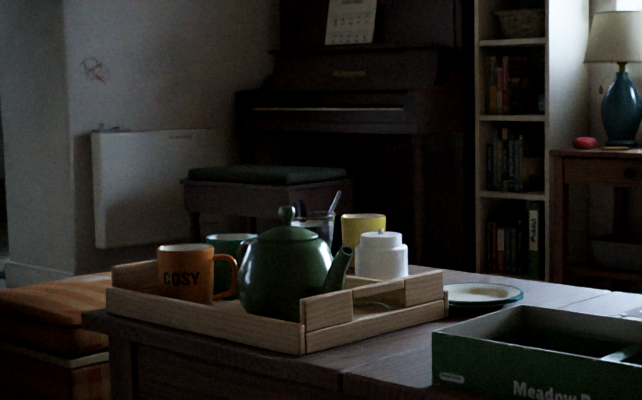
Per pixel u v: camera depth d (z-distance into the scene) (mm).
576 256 3941
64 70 3863
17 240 4194
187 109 4284
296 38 4509
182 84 4258
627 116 3611
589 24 3935
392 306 1535
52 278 4014
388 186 4258
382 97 4096
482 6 3926
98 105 3969
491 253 4020
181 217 4172
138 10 4078
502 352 1084
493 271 4017
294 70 4408
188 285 1483
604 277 3492
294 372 1256
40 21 3939
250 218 4123
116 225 3946
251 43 4521
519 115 3834
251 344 1328
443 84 3860
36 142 4034
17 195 4163
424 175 3813
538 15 3794
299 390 1305
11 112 4137
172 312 1431
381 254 1750
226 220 4348
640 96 3823
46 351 1807
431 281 1456
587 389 1025
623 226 3850
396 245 1771
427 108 3799
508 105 3912
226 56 4421
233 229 4506
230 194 3741
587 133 3948
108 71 3992
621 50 3536
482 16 3929
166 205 4114
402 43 4044
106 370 1793
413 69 3979
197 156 4214
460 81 3936
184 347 1395
